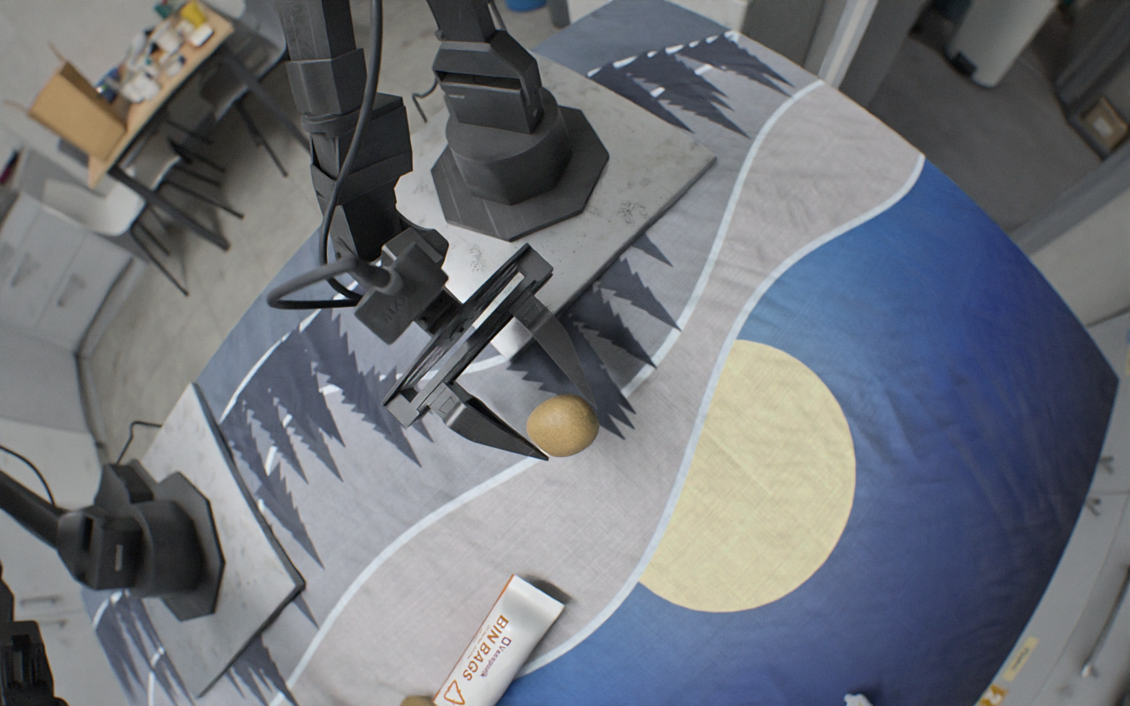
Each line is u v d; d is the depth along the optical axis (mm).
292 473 439
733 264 440
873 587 333
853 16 452
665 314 435
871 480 363
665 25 557
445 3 262
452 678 321
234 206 1636
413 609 385
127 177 973
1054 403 338
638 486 395
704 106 501
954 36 1327
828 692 310
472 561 393
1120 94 898
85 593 428
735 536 371
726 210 457
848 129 471
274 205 1582
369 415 445
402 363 456
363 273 159
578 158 467
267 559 398
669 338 428
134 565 326
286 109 1780
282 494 434
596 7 1015
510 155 391
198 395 473
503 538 396
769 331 417
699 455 395
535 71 335
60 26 781
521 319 288
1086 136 1177
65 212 909
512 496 406
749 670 331
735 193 462
